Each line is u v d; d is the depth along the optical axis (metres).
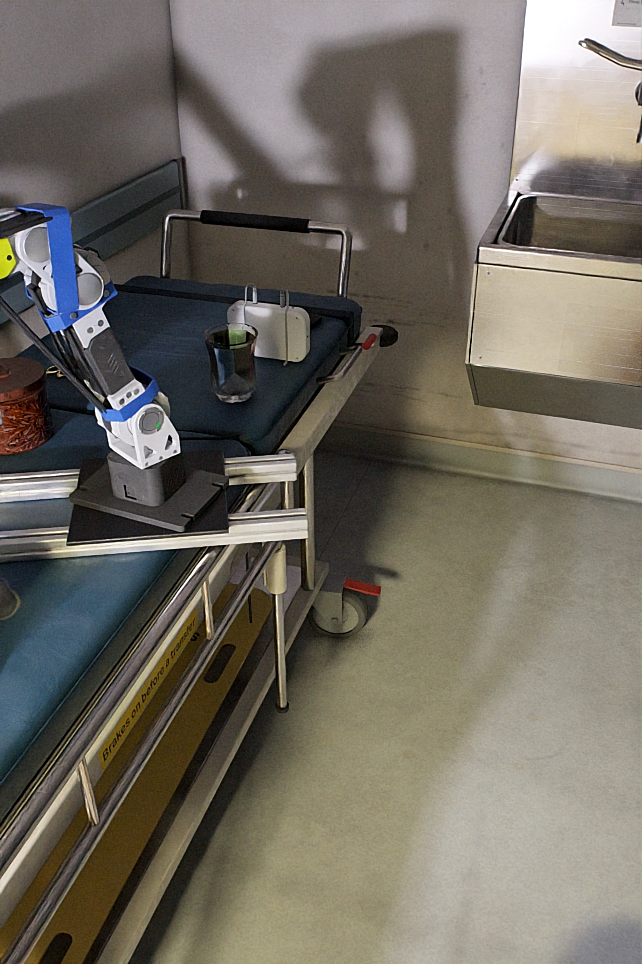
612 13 1.924
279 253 2.573
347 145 2.346
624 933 1.491
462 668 2.037
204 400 1.499
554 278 1.807
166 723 1.075
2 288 1.812
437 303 2.500
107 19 2.038
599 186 2.125
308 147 2.382
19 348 1.939
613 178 2.105
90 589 1.076
